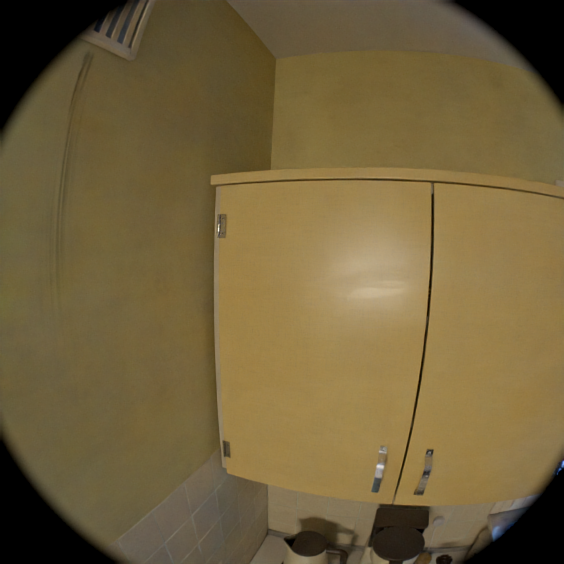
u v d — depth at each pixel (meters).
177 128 0.487
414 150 0.761
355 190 0.523
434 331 0.503
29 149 0.238
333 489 0.587
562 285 0.417
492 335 0.470
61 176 0.293
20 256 0.252
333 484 0.586
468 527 0.778
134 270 0.435
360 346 0.545
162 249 0.492
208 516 0.623
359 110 0.793
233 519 0.748
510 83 0.631
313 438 0.589
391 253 0.515
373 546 0.655
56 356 0.303
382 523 0.749
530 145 0.646
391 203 0.506
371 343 0.539
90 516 0.303
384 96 0.766
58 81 0.244
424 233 0.494
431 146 0.745
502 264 0.455
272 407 0.610
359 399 0.554
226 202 0.598
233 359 0.625
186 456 0.559
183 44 0.447
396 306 0.520
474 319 0.479
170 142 0.477
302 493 0.962
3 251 0.229
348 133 0.811
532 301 0.441
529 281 0.440
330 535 0.949
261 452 0.630
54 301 0.303
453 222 0.477
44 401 0.278
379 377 0.539
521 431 0.455
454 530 0.796
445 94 0.710
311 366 0.576
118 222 0.396
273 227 0.574
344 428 0.568
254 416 0.625
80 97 0.287
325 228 0.545
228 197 0.596
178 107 0.479
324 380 0.571
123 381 0.414
